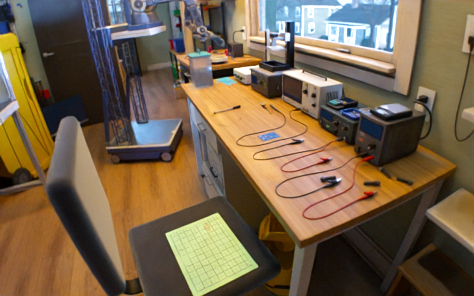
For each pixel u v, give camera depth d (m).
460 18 0.624
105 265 0.501
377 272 1.210
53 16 2.522
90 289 1.213
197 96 1.509
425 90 0.817
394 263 1.027
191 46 3.360
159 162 2.329
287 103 1.322
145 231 0.956
